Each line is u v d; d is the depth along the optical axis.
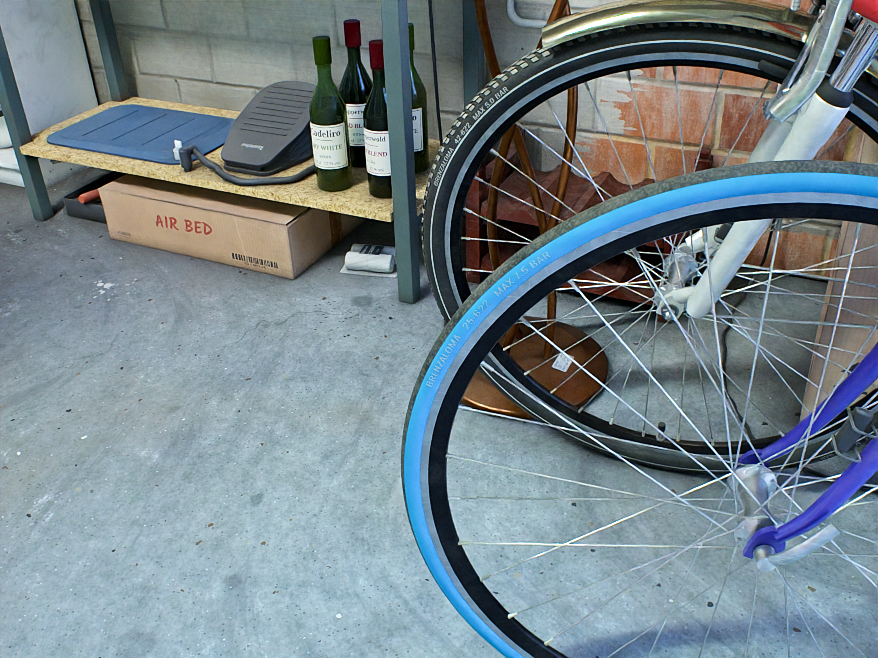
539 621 1.108
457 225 1.181
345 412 1.479
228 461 1.381
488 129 1.064
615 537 1.225
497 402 1.457
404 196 1.644
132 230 2.008
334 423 1.455
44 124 2.273
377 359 1.609
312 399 1.512
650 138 1.807
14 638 1.103
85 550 1.228
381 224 2.082
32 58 2.195
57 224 2.133
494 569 1.182
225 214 1.854
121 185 1.995
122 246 2.022
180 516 1.281
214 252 1.927
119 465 1.379
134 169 1.907
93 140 2.020
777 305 1.730
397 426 1.444
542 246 0.695
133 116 2.155
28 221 2.152
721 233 1.008
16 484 1.347
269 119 1.904
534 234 1.936
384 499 1.301
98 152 1.985
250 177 1.838
